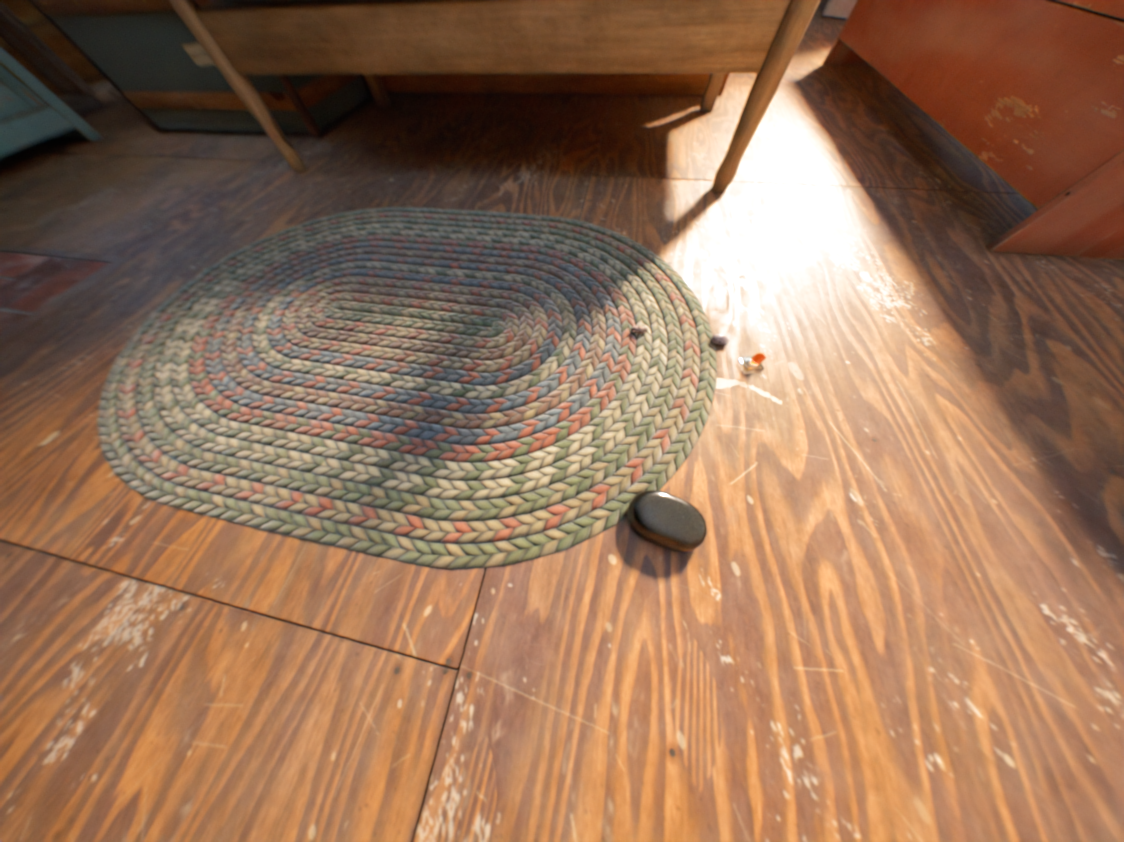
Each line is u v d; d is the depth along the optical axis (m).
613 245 0.619
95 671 0.298
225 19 0.609
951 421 0.395
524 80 1.098
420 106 1.121
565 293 0.549
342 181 0.829
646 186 0.744
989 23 0.625
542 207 0.714
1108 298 0.493
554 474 0.376
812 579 0.312
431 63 0.609
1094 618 0.287
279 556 0.345
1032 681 0.266
